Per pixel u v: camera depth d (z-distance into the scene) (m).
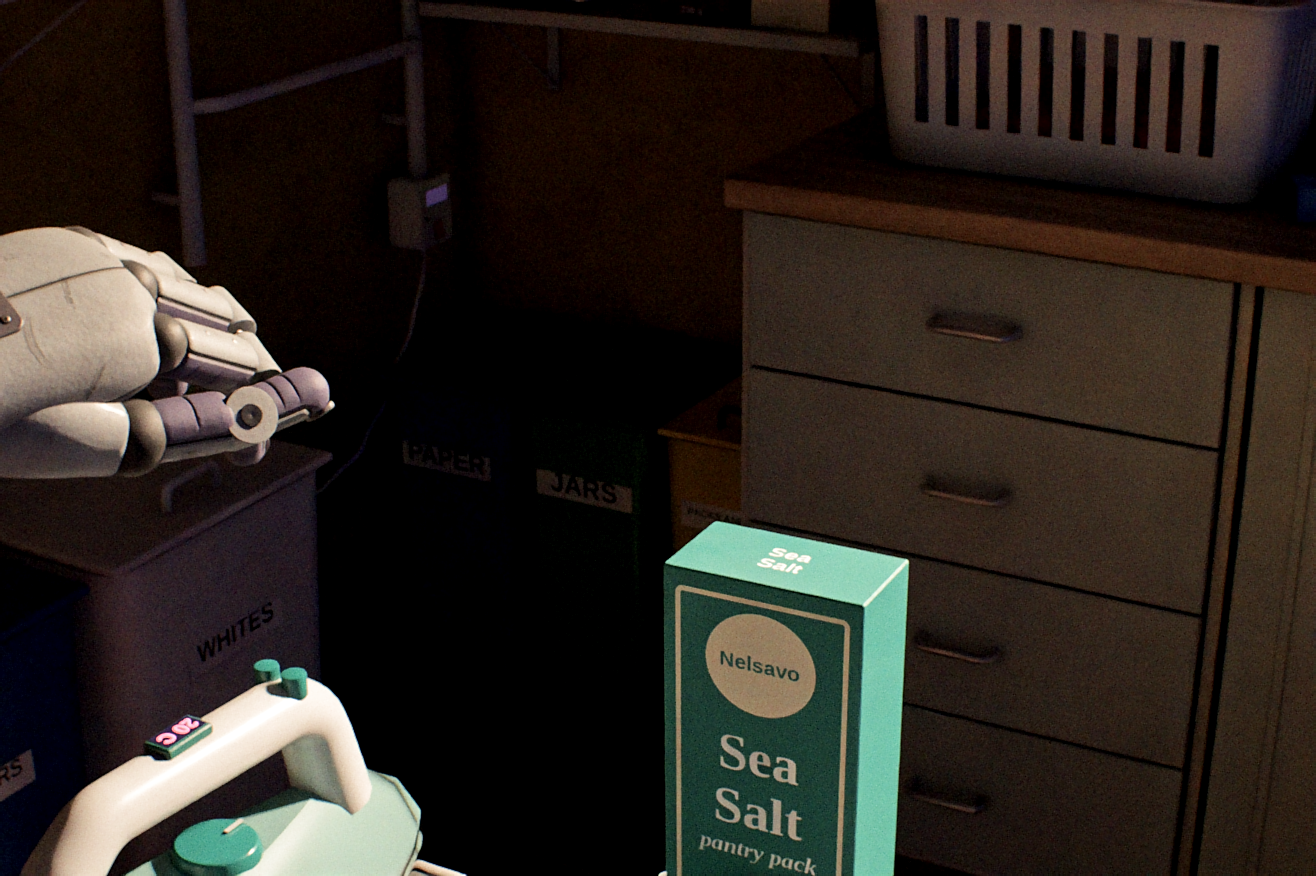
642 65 2.930
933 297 2.163
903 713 2.360
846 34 2.563
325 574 3.019
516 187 3.108
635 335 3.038
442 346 2.996
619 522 2.784
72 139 2.400
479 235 3.171
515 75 3.040
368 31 2.870
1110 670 2.210
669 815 0.918
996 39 2.145
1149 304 2.048
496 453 2.847
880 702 0.873
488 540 2.911
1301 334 1.981
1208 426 2.061
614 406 2.766
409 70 2.867
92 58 2.403
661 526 2.788
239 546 2.239
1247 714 2.148
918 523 2.265
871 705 0.863
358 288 2.964
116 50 2.436
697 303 3.022
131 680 2.135
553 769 2.796
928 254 2.149
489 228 3.158
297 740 0.934
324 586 3.022
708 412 2.744
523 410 2.803
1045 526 2.190
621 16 2.684
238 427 0.644
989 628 2.267
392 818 1.011
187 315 0.658
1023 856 2.347
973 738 2.326
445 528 2.942
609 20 2.675
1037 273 2.096
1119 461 2.123
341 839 0.959
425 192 2.910
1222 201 2.105
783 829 0.892
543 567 2.879
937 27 2.171
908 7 2.176
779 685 0.866
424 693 2.995
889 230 2.140
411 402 2.887
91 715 2.169
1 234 2.327
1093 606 2.195
